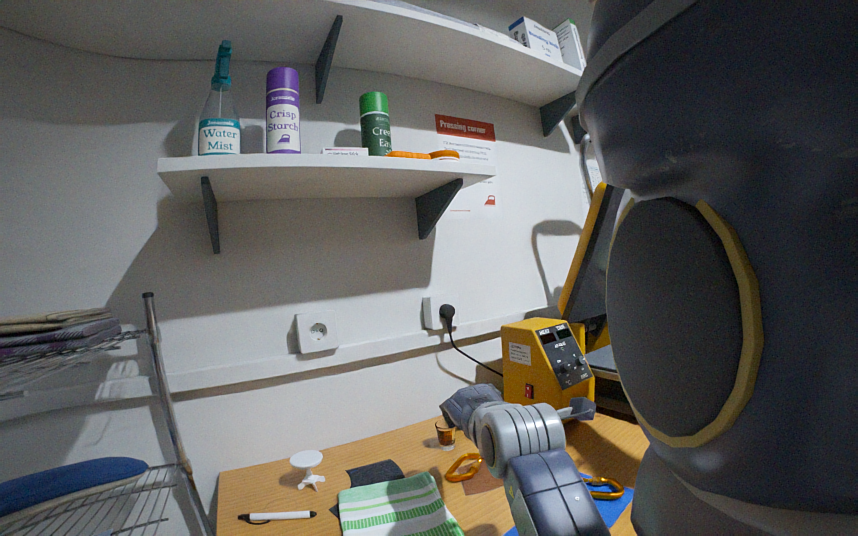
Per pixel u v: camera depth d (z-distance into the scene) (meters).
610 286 0.099
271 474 0.650
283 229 0.729
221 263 0.668
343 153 0.603
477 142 0.971
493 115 1.003
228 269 0.676
